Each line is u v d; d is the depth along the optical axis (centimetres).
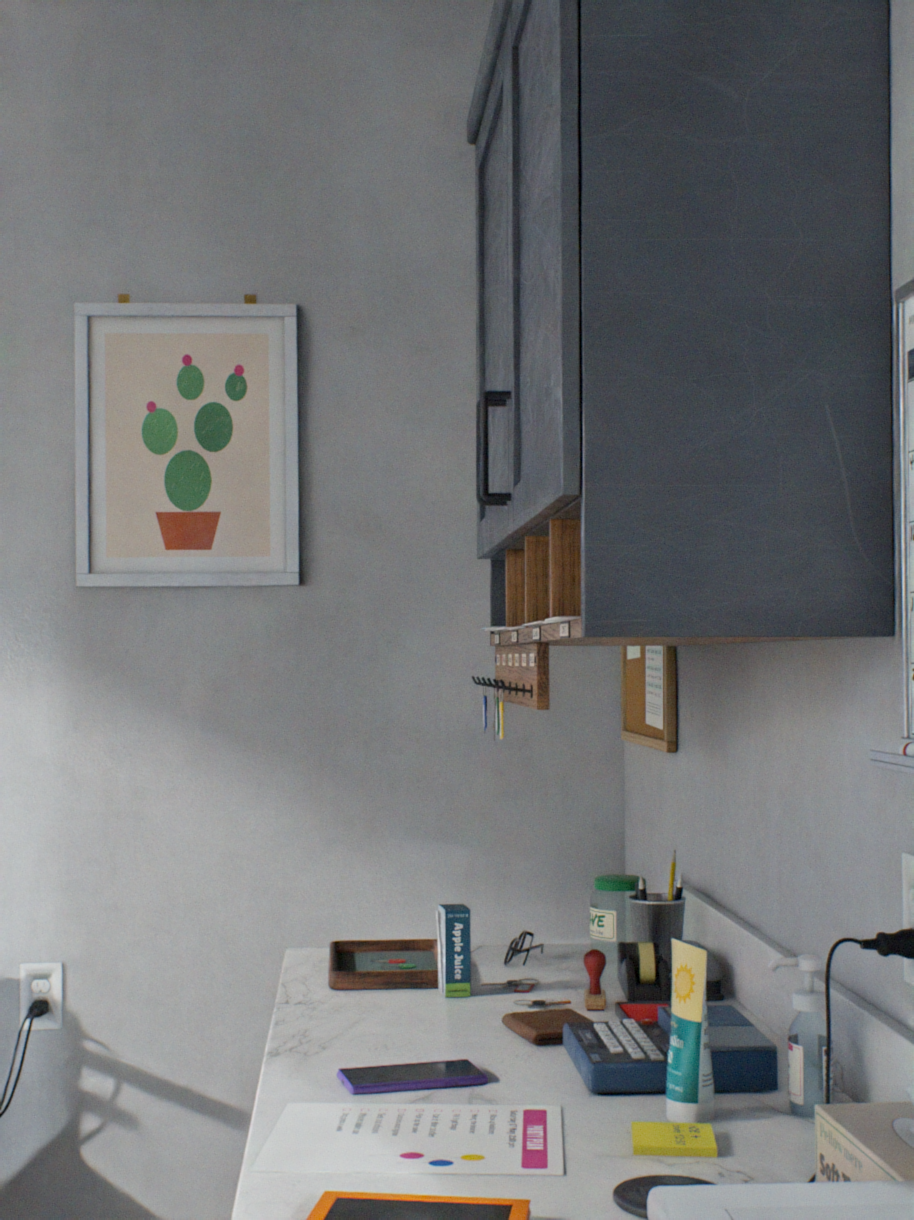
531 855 306.4
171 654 302.8
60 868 300.0
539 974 229.4
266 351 304.8
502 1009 206.6
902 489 150.0
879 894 161.7
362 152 308.5
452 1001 211.5
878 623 156.4
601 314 155.4
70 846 300.3
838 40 158.0
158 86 306.1
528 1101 163.7
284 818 303.3
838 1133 126.5
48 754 300.5
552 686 307.8
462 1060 176.6
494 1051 184.5
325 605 305.2
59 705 301.0
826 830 179.3
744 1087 166.3
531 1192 135.9
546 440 173.3
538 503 173.4
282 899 302.8
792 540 156.1
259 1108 161.5
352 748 304.7
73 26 305.3
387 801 304.8
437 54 310.2
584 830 307.3
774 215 157.0
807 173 157.4
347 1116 158.0
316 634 304.9
